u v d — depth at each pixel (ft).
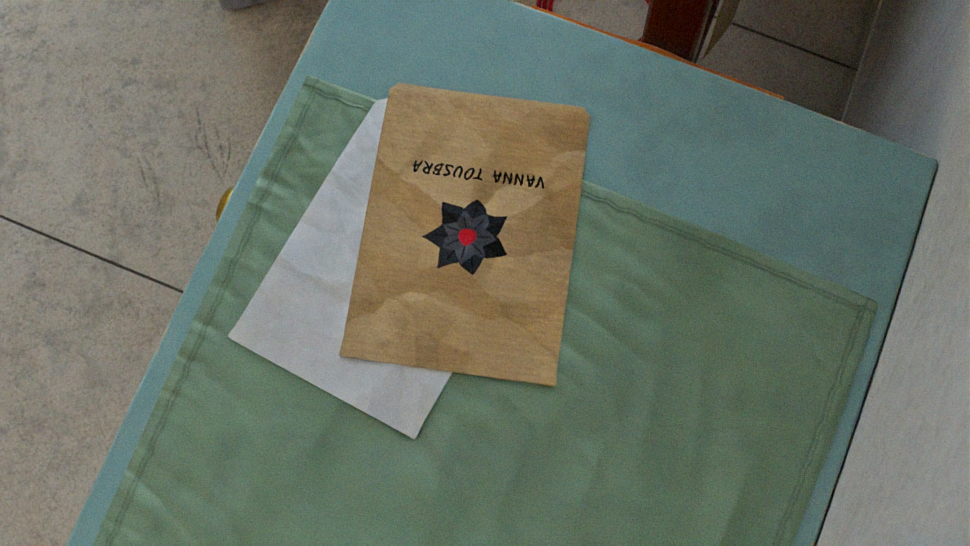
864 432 2.399
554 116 2.667
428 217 2.600
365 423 2.488
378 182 2.620
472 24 2.737
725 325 2.541
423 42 2.725
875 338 2.535
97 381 5.090
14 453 5.004
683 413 2.491
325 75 2.704
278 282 2.564
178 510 2.439
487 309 2.545
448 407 2.496
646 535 2.422
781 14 5.551
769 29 5.530
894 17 4.481
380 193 2.613
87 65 5.496
